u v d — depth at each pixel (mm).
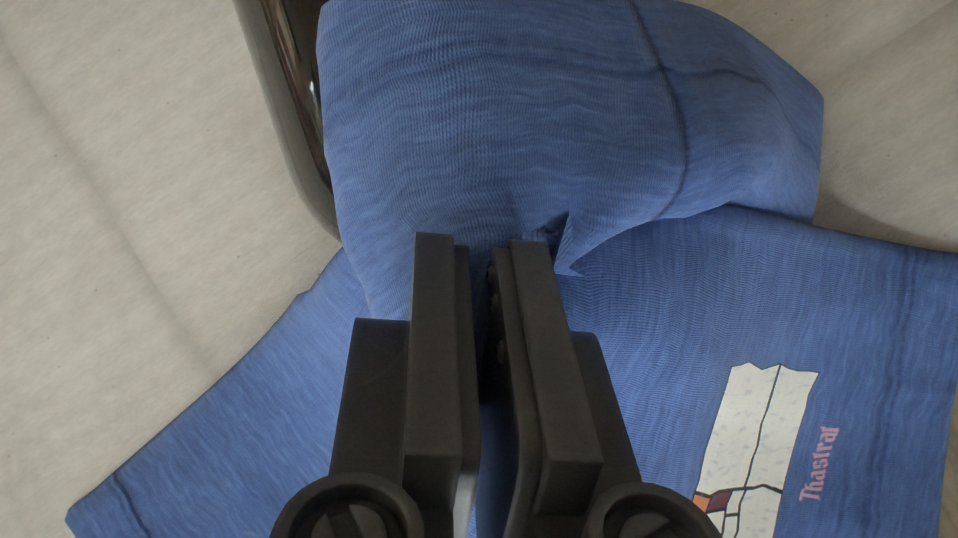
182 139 177
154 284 176
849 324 160
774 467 161
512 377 67
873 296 161
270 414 168
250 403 169
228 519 169
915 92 168
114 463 175
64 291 177
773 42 170
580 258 107
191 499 169
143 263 177
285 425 167
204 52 177
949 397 164
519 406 64
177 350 175
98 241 177
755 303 141
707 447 144
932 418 164
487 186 92
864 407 164
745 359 144
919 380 163
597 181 98
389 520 55
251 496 169
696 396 134
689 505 58
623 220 100
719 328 132
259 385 168
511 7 101
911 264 161
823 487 164
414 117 95
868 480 165
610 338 111
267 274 174
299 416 166
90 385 176
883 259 160
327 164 105
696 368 130
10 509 176
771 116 121
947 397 164
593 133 99
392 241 102
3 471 176
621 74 105
